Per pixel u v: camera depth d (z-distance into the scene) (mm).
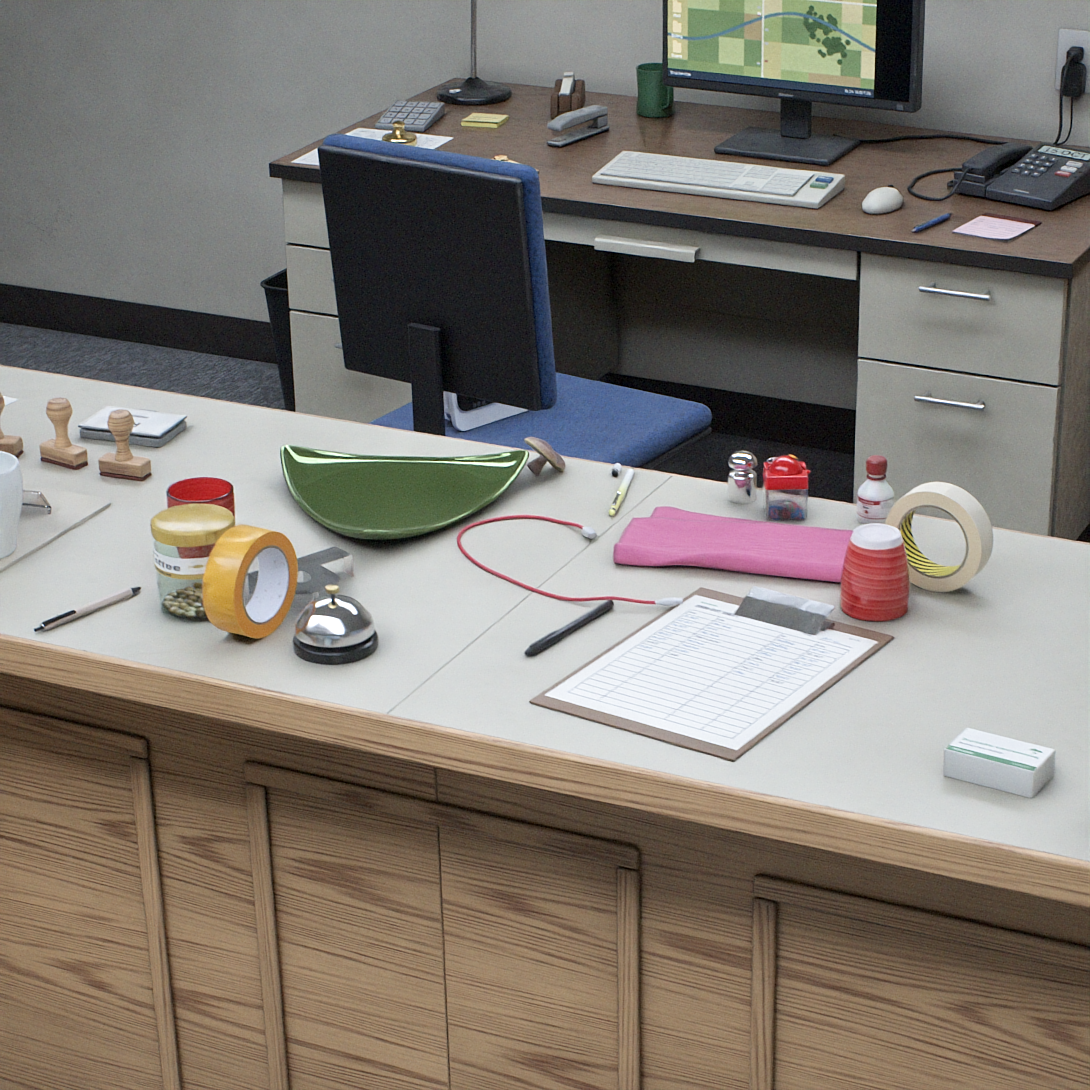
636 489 3093
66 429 3152
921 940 2546
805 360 5778
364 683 2643
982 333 4741
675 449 4716
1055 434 4767
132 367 6339
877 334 4826
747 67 5212
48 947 3045
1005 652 2704
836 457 5807
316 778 2766
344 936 2849
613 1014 2741
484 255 4272
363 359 4526
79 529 2992
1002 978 2526
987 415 4803
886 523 2833
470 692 2624
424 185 4269
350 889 2818
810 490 5638
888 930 2557
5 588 2849
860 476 4960
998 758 2440
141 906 2956
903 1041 2604
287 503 3058
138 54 6153
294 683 2643
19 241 6521
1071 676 2655
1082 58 5236
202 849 2882
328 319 5301
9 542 2906
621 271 5793
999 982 2530
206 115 6146
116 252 6414
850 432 5802
